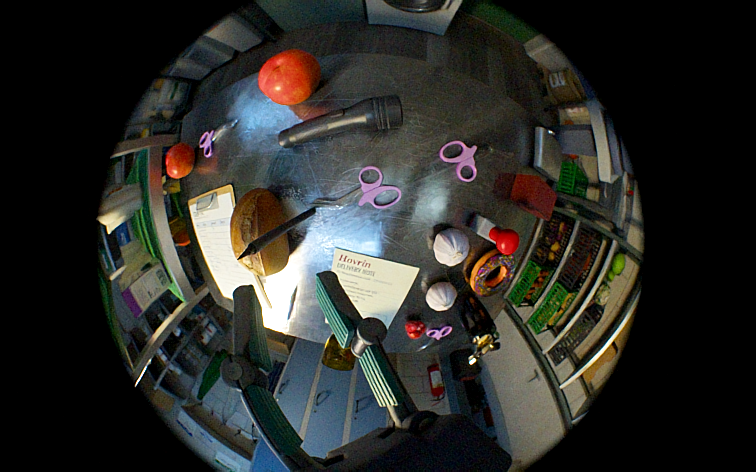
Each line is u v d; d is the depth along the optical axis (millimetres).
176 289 257
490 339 179
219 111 139
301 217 183
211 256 282
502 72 439
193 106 537
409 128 169
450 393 1944
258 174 203
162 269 200
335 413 706
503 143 157
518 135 143
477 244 234
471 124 154
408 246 243
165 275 211
